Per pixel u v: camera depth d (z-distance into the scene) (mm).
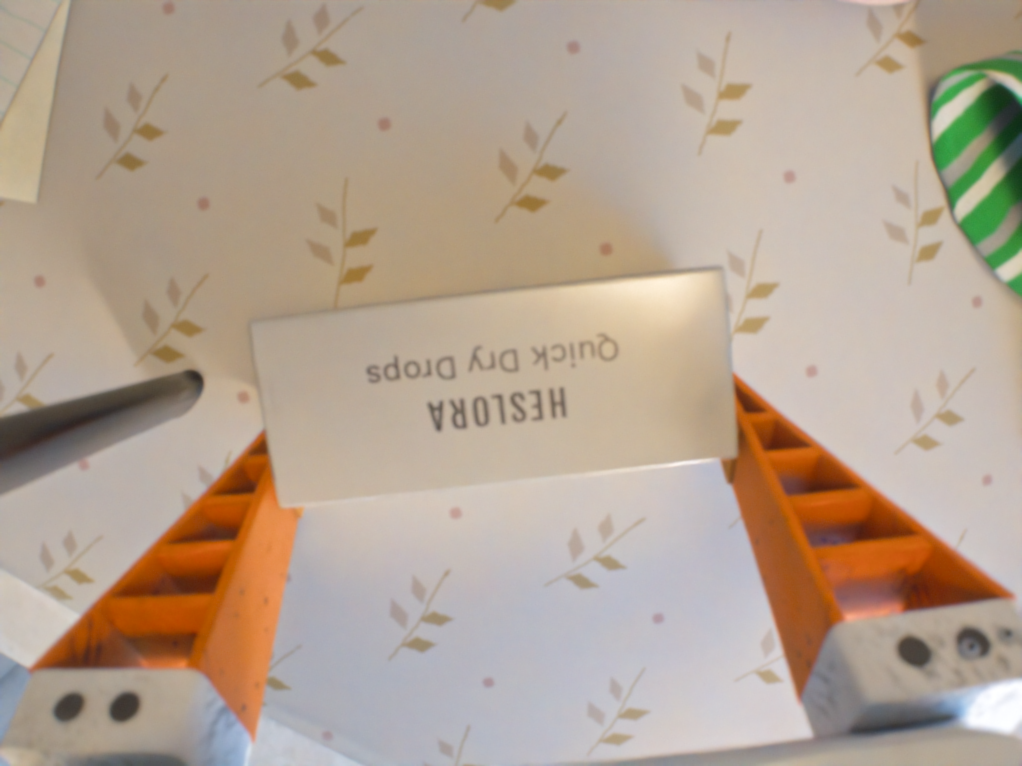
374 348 123
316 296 154
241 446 158
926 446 159
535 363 123
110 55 146
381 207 151
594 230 152
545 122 149
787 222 151
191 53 146
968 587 96
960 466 160
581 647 165
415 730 168
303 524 161
